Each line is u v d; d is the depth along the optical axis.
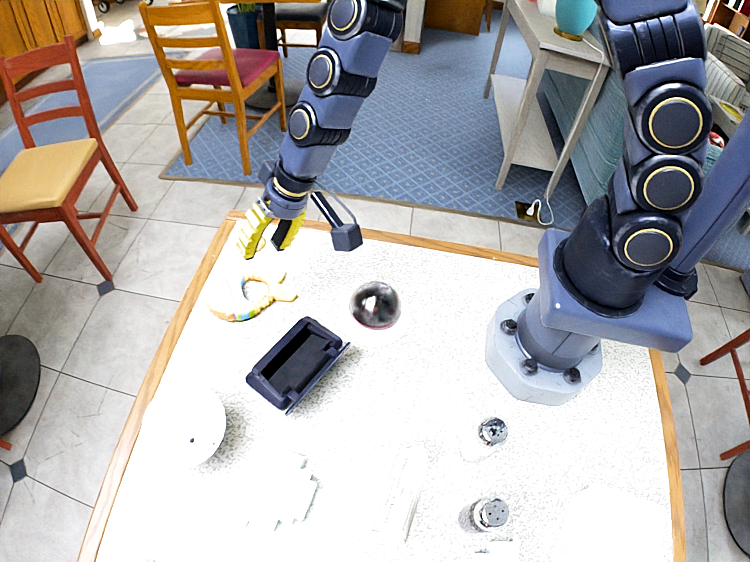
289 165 0.393
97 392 1.190
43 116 1.238
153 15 1.257
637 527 0.338
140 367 1.263
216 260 0.614
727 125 2.044
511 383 0.488
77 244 1.584
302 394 0.473
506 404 0.494
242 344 0.528
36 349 1.241
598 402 0.497
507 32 3.561
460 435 0.468
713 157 1.295
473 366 0.526
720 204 0.301
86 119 1.261
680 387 1.303
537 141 1.901
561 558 0.356
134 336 1.333
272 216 0.435
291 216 0.438
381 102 2.390
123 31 3.432
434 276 0.615
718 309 1.547
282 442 0.452
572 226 1.803
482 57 3.018
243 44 2.767
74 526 0.913
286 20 2.177
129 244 1.596
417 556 0.381
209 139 2.083
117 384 1.216
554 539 0.389
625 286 0.332
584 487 0.427
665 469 0.434
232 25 2.639
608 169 1.498
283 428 0.463
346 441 0.458
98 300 1.414
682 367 1.356
